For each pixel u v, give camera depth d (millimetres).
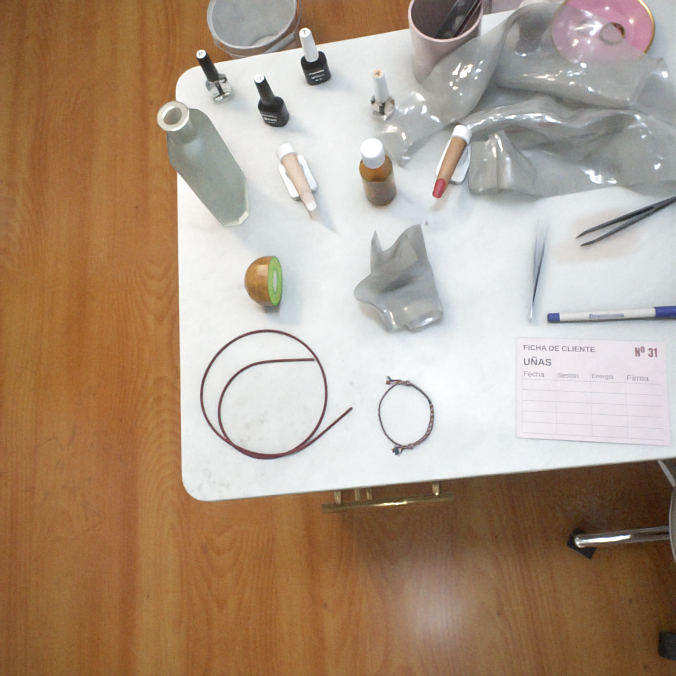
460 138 720
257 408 714
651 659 1251
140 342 1587
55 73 1847
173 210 1671
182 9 1840
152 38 1828
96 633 1419
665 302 679
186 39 1810
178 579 1423
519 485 1370
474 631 1309
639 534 1209
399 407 691
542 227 720
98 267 1659
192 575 1421
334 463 685
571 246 709
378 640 1331
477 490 1380
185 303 760
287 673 1340
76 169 1749
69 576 1461
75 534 1484
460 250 727
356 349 715
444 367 695
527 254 714
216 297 756
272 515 1430
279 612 1374
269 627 1369
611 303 687
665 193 710
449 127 770
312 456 691
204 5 1832
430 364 698
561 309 693
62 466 1532
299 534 1410
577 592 1300
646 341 671
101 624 1422
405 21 1718
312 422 700
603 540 1226
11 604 1463
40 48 1879
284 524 1421
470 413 678
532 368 680
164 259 1637
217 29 1609
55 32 1887
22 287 1677
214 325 747
